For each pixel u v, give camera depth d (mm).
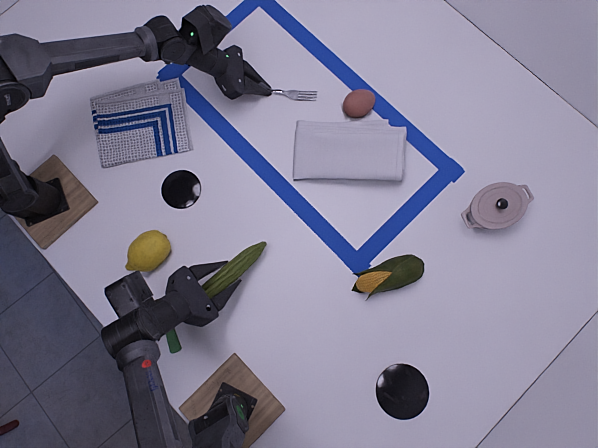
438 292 930
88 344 1639
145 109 1015
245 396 880
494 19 990
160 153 994
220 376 892
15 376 1623
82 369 1622
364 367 904
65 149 1011
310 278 942
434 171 980
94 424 1585
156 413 536
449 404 887
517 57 1020
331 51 1042
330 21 1058
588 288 924
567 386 792
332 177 946
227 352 916
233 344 919
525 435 776
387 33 1048
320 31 1053
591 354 812
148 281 949
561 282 928
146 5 1078
